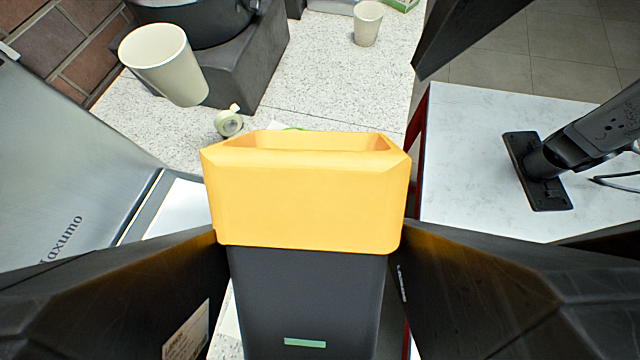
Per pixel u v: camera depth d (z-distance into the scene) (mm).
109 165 343
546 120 546
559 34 1905
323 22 658
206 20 395
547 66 1770
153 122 532
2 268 261
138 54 282
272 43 535
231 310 375
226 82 443
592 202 465
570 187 479
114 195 361
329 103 541
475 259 53
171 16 377
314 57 603
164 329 59
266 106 545
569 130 365
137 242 69
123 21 598
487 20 91
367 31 566
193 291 73
